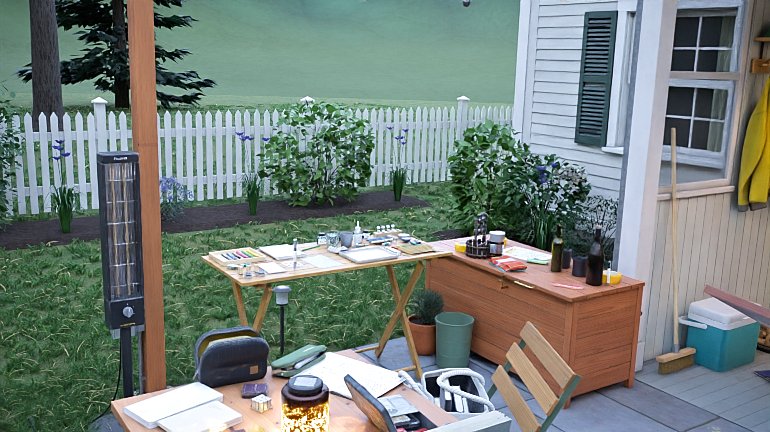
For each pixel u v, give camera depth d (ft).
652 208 13.092
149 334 11.724
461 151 22.728
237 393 6.853
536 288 12.269
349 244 12.706
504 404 12.230
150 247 11.473
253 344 6.901
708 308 13.854
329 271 11.348
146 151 11.164
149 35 10.877
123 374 10.771
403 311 13.261
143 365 11.960
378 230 13.449
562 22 23.091
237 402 6.677
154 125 11.162
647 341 14.091
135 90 10.947
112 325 10.429
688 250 14.268
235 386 6.996
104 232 10.170
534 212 21.305
